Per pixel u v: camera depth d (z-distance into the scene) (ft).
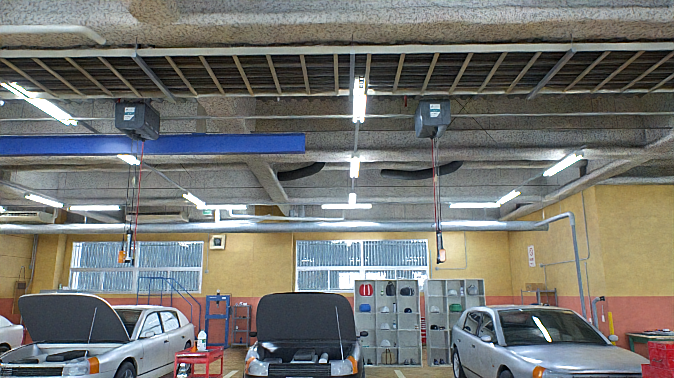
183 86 16.152
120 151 20.841
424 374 31.151
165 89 15.816
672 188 32.928
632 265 31.882
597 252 32.657
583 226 34.542
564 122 26.355
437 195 38.672
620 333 30.983
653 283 31.617
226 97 18.367
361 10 13.117
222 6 13.598
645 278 31.692
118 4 13.666
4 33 12.833
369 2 13.581
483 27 13.289
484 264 49.842
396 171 33.489
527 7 12.963
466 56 14.250
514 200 38.217
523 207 42.763
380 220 50.107
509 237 50.044
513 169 39.123
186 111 26.798
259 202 38.463
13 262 45.903
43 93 16.799
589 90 16.515
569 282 36.760
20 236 46.923
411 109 26.634
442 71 15.104
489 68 14.927
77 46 20.787
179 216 43.509
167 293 49.743
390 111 26.592
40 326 23.124
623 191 32.936
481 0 13.522
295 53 13.749
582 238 34.700
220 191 39.113
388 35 13.714
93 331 23.379
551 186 37.926
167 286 49.932
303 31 13.525
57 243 49.492
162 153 20.732
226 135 20.820
